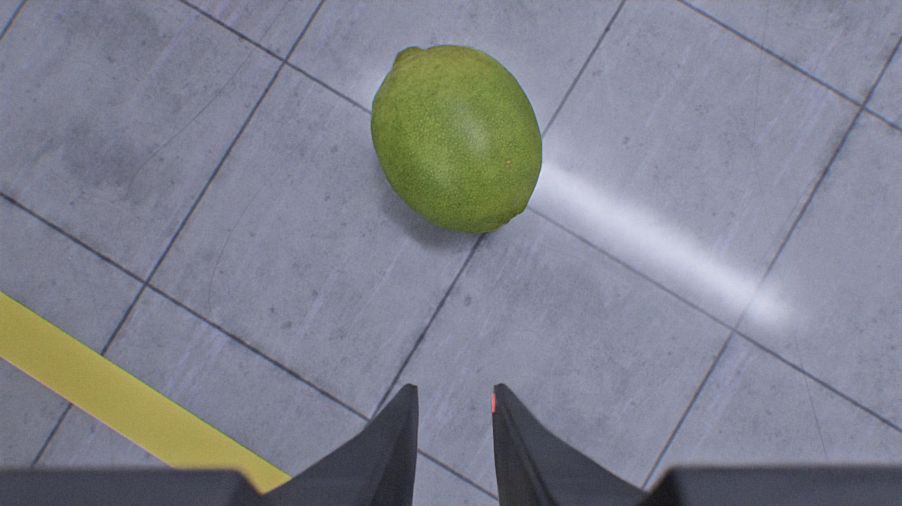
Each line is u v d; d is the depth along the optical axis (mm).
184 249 254
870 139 257
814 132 257
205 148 256
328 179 256
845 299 254
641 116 257
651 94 257
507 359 252
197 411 251
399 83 207
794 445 251
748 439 251
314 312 253
